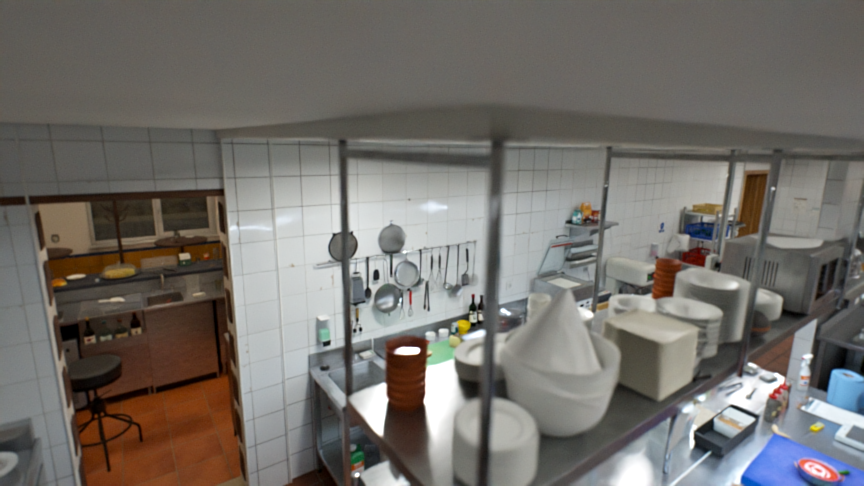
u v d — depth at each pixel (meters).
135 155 2.375
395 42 0.274
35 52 0.330
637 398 1.345
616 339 1.429
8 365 2.220
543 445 1.125
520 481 0.956
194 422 3.912
